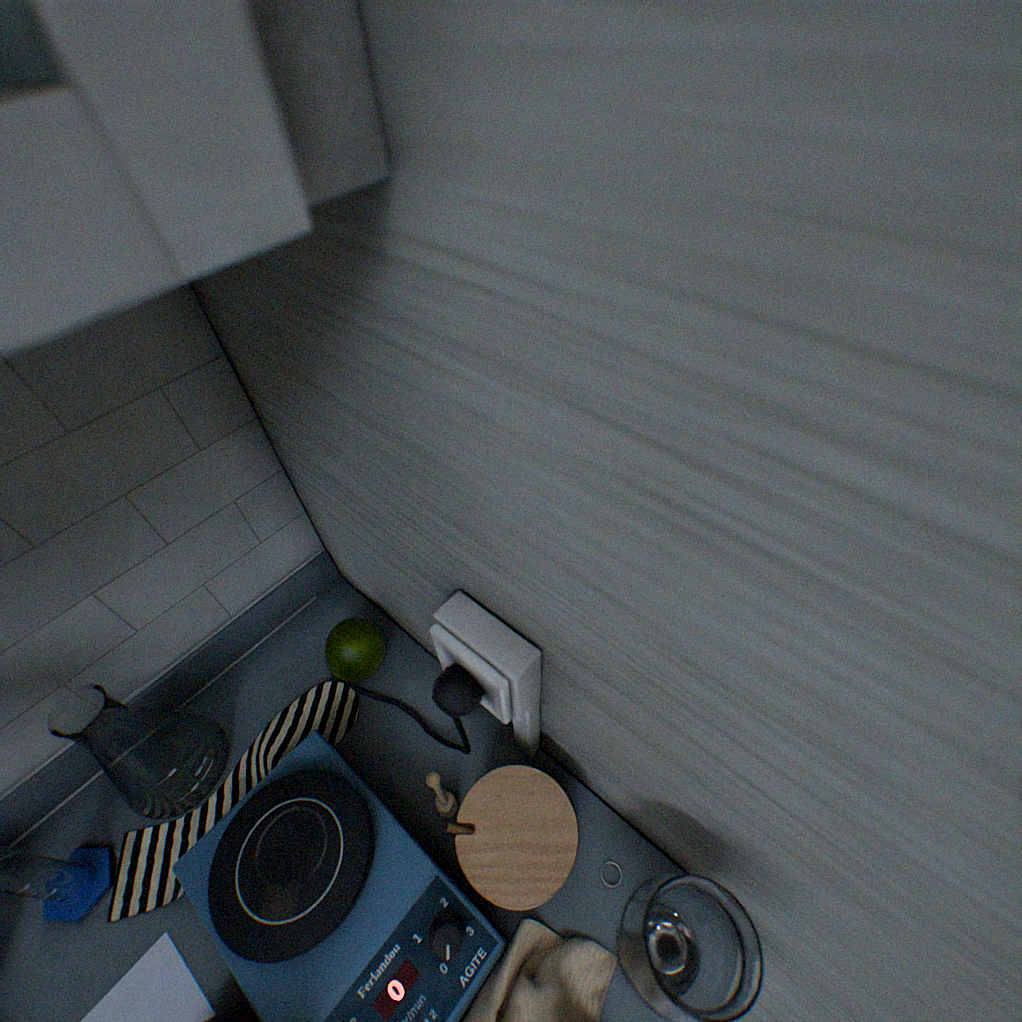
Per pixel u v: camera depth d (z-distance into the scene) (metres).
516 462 0.268
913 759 0.206
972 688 0.168
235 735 0.602
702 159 0.129
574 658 0.370
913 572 0.158
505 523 0.316
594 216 0.157
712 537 0.206
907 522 0.150
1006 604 0.145
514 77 0.147
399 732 0.596
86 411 0.417
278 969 0.409
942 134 0.099
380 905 0.433
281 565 0.660
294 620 0.700
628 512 0.232
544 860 0.432
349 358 0.322
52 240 0.121
